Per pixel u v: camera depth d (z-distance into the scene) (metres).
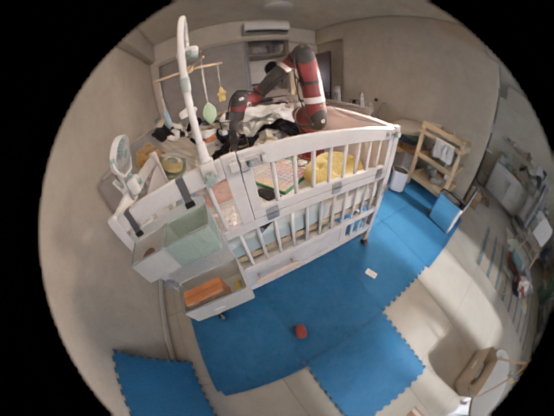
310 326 0.940
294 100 1.869
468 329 0.693
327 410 0.560
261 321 0.965
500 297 0.724
